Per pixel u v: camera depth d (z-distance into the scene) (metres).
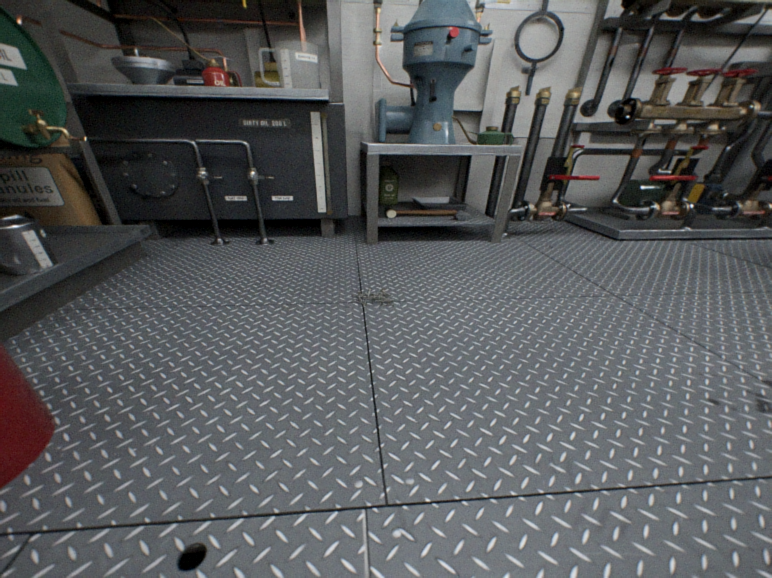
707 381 0.618
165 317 0.808
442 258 1.230
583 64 1.554
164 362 0.649
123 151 1.196
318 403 0.554
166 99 1.125
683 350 0.709
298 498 0.409
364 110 1.612
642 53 1.530
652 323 0.812
